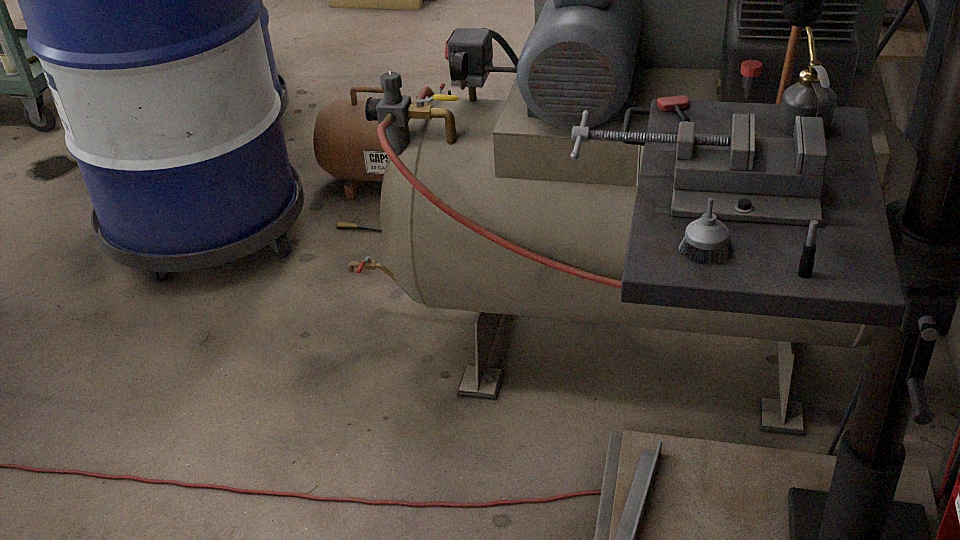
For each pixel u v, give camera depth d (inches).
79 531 82.07
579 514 80.37
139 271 112.18
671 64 85.45
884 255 47.28
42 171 132.42
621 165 76.87
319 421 90.82
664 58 85.25
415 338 99.71
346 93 146.96
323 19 171.36
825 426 86.78
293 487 84.50
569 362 95.43
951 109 47.08
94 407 94.18
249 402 93.45
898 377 56.53
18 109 148.42
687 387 91.70
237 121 99.88
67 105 96.64
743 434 86.52
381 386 94.18
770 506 75.44
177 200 100.71
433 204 81.10
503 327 100.33
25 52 146.06
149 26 89.85
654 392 91.40
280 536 80.33
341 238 115.34
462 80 81.61
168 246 104.05
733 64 71.56
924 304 51.58
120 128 95.52
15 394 96.38
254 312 104.75
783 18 68.54
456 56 80.51
